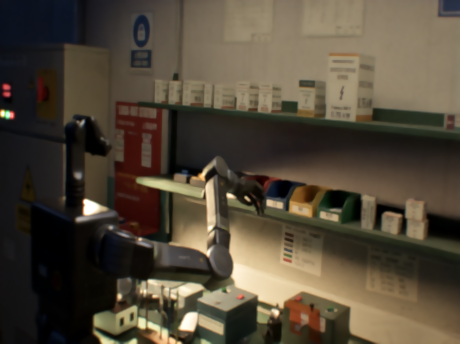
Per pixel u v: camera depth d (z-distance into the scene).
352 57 1.784
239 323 2.083
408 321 1.909
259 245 2.364
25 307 3.231
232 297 2.136
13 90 3.175
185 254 1.531
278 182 2.133
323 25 2.159
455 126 1.640
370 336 2.002
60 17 3.244
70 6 3.170
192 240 2.632
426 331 1.860
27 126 3.091
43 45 2.920
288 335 1.908
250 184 1.853
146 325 1.973
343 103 1.815
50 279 1.526
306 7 2.205
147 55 2.853
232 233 2.462
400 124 1.814
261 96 2.109
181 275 1.521
